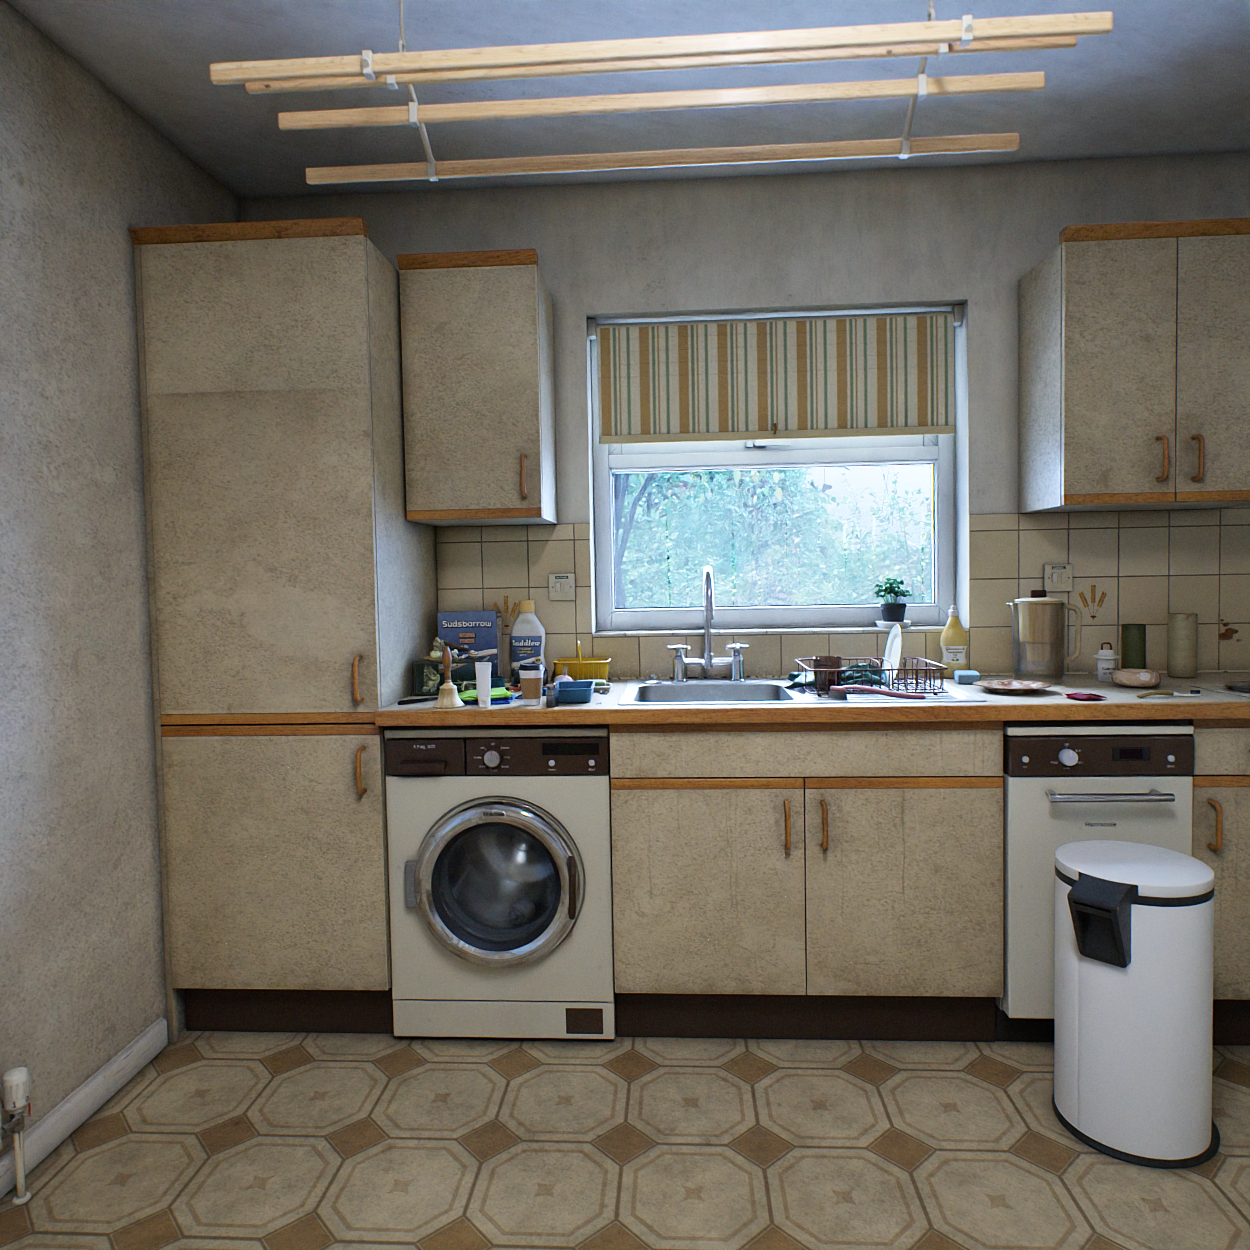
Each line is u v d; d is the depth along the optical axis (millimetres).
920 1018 2280
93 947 2063
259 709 2291
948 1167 1799
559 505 2799
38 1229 1675
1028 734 2153
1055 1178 1760
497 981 2302
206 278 2248
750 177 2716
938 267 2693
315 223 2210
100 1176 1822
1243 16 1974
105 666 2123
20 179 1872
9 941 1807
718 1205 1703
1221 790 2148
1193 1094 1786
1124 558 2691
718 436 2790
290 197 2807
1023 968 2178
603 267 2756
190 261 2248
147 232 2240
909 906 2208
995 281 2684
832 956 2226
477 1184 1776
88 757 2057
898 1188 1741
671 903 2246
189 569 2285
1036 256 2673
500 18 1930
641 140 2483
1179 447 2366
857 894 2215
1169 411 2363
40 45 1939
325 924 2306
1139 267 2351
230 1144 1917
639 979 2260
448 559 2822
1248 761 2141
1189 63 2155
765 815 2221
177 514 2281
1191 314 2348
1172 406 2362
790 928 2230
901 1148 1861
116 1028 2141
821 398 2771
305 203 2806
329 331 2234
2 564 1805
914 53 1319
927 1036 2281
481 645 2708
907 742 2190
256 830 2306
